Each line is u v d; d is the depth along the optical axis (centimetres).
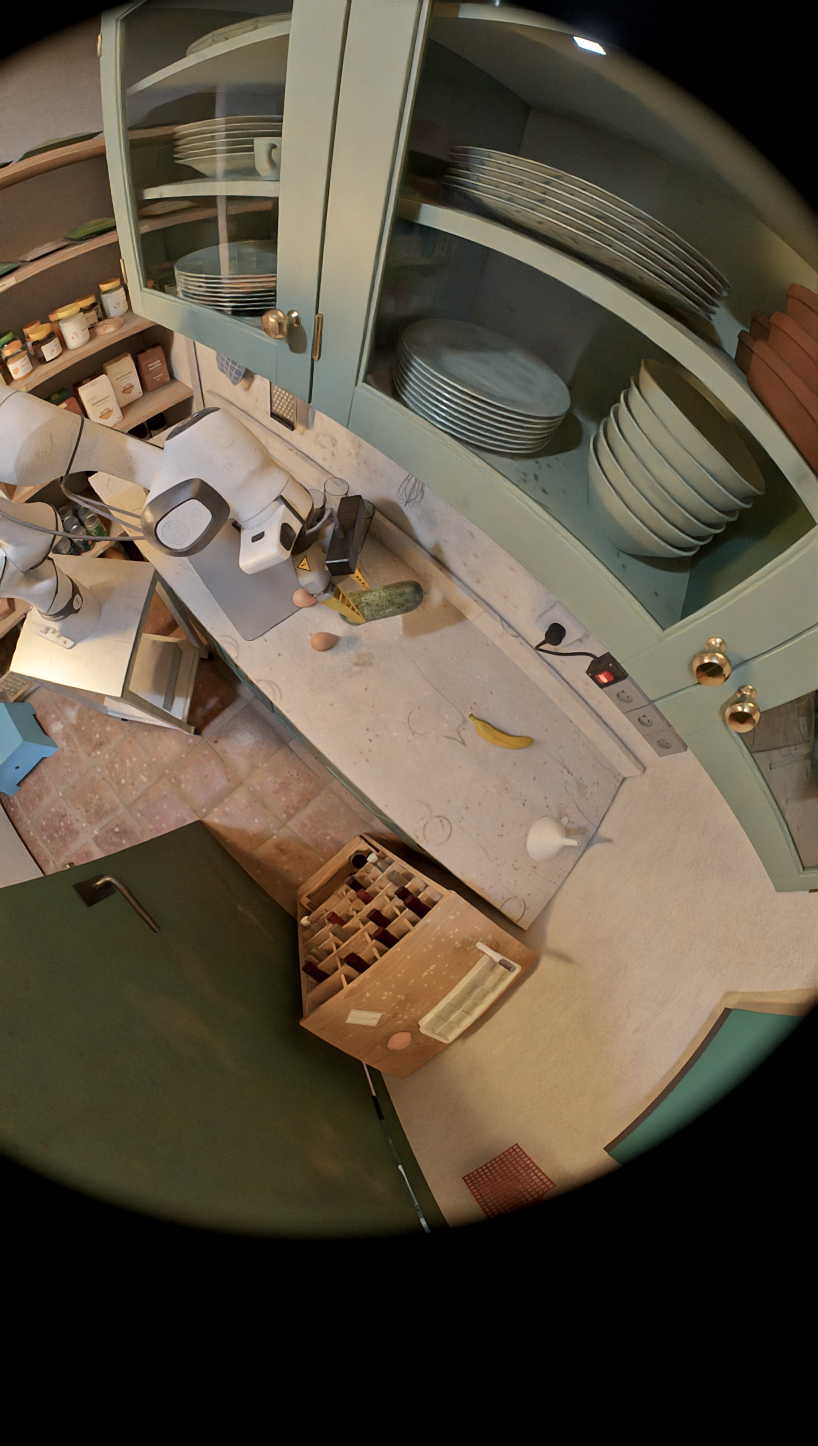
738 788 20.4
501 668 87.5
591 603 27.9
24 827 129.7
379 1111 28.7
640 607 24.2
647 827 55.4
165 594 111.5
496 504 30.0
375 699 82.5
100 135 38.0
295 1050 41.8
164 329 101.3
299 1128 19.0
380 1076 40.3
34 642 87.8
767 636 14.5
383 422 33.3
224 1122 15.7
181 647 153.9
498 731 78.1
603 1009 26.0
